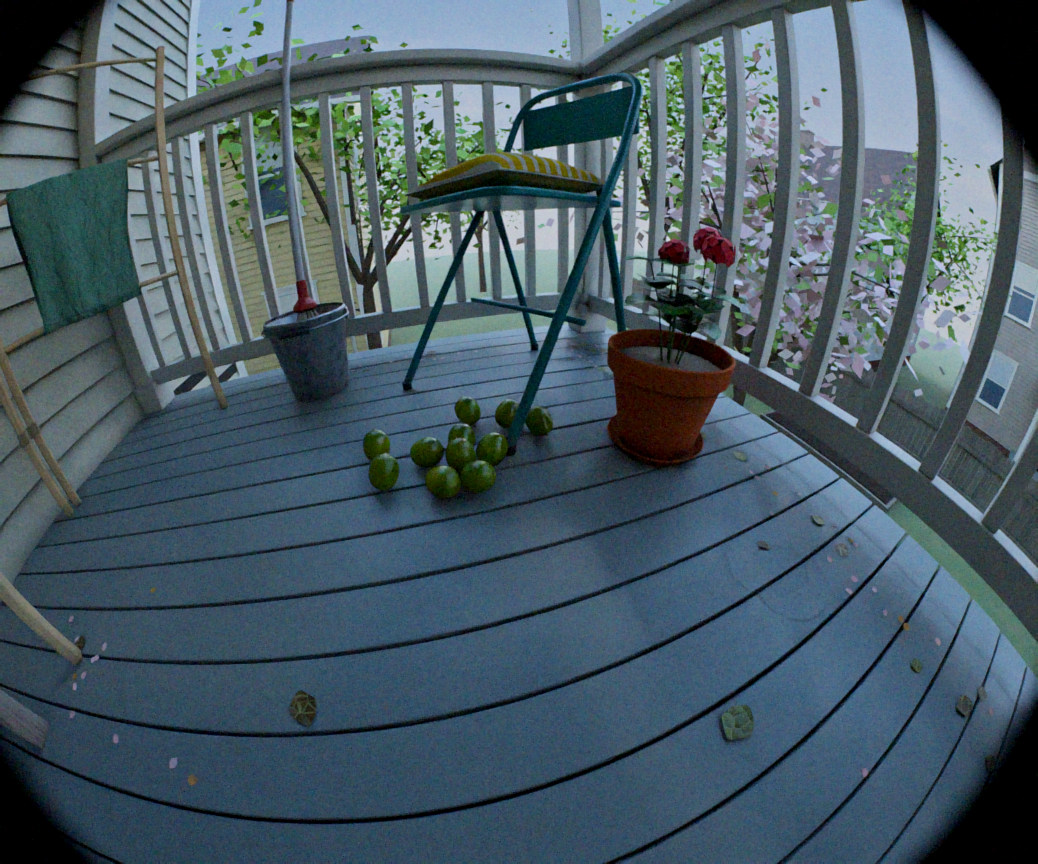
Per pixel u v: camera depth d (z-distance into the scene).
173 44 0.563
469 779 0.230
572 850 0.169
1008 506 0.158
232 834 0.140
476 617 0.384
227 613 0.361
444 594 0.411
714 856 0.137
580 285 1.225
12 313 0.314
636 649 0.335
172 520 0.500
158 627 0.317
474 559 0.457
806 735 0.217
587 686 0.305
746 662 0.296
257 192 0.770
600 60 0.677
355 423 0.780
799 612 0.330
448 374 1.000
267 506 0.545
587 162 0.963
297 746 0.238
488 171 0.466
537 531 0.495
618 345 0.648
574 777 0.245
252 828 0.153
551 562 0.449
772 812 0.153
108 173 0.374
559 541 0.481
